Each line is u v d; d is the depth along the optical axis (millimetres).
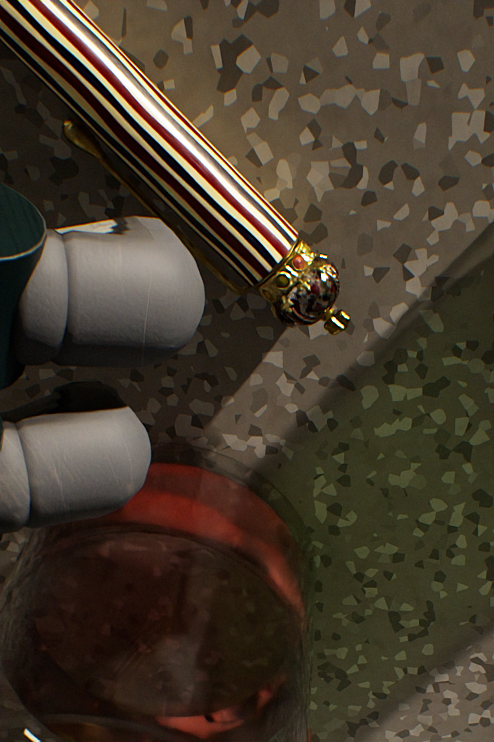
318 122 144
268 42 138
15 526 108
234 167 148
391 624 195
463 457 174
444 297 158
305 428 172
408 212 150
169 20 137
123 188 151
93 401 109
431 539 184
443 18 135
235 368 166
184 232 154
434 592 190
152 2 136
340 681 204
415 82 140
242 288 155
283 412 170
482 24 136
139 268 98
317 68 140
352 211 151
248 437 174
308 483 178
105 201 152
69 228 100
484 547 184
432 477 176
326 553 187
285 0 135
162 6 136
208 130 145
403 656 200
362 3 135
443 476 176
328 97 142
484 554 185
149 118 136
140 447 111
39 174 150
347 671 203
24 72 142
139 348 101
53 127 146
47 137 147
